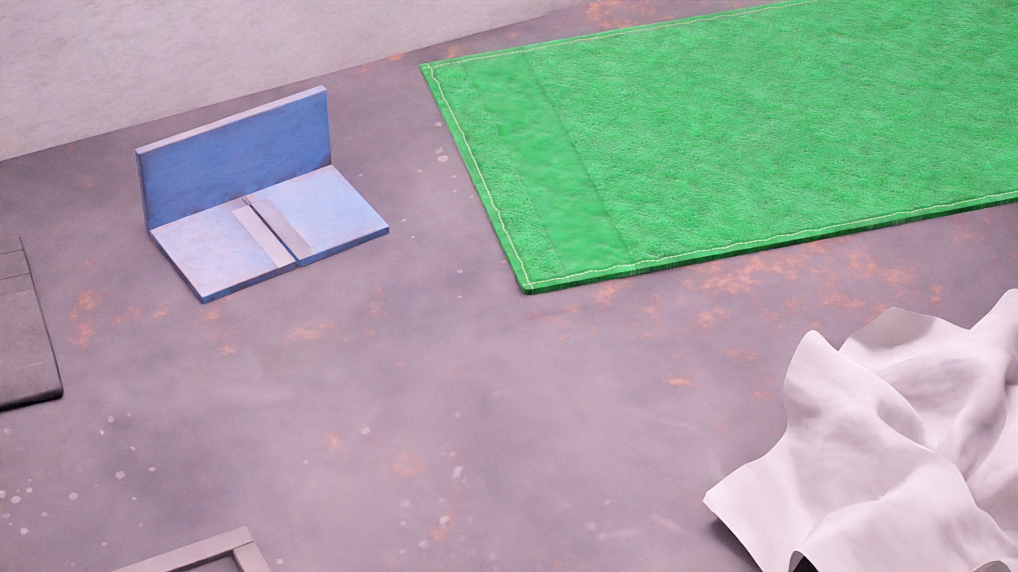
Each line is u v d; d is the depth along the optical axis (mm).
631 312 1156
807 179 1242
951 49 1350
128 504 1043
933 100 1306
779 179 1242
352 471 1061
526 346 1134
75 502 1043
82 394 1103
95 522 1033
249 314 1153
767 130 1280
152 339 1137
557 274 1174
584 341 1138
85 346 1132
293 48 1348
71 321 1148
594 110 1295
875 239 1207
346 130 1285
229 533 1021
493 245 1200
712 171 1248
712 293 1169
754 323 1150
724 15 1379
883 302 1164
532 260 1183
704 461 1068
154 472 1060
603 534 1029
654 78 1322
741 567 1013
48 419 1089
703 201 1225
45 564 1012
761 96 1307
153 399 1101
